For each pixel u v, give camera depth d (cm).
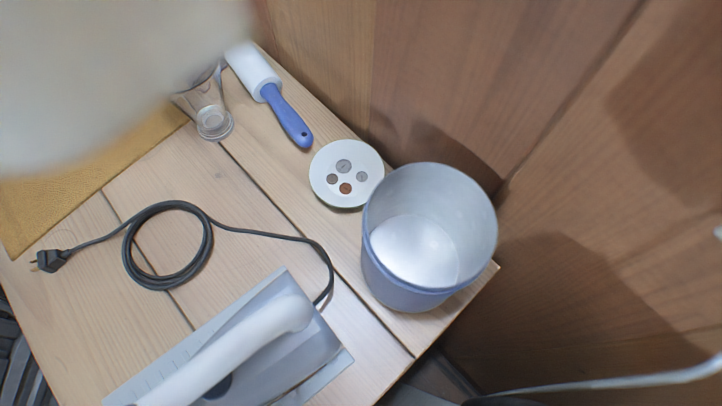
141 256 51.0
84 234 52.1
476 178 43.1
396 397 85.0
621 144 25.8
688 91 19.8
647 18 19.2
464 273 45.7
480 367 97.6
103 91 7.3
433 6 31.3
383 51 41.0
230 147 58.2
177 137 59.0
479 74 32.4
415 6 32.9
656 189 25.6
